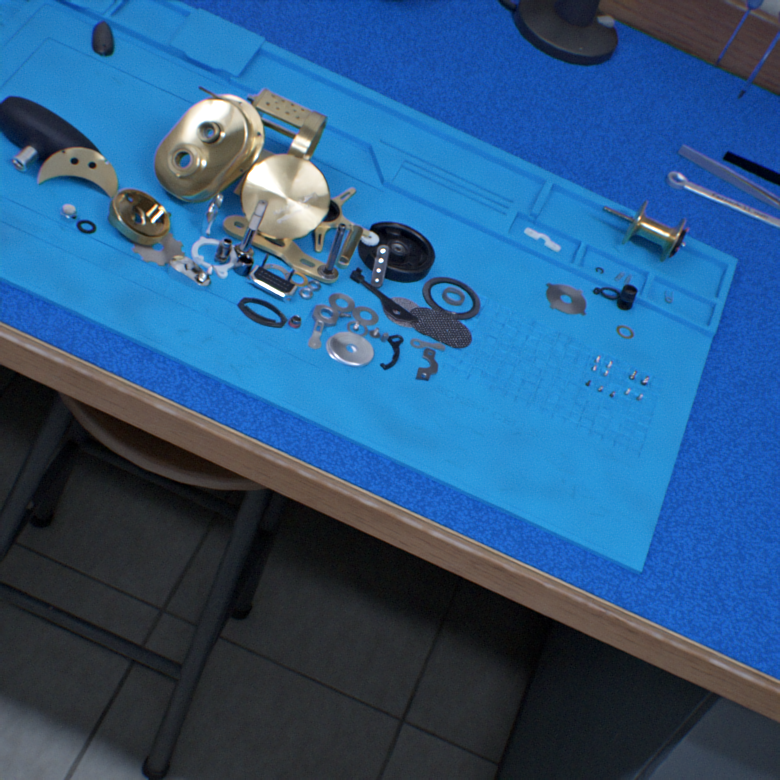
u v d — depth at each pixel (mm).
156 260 1350
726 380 1476
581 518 1313
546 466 1337
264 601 2204
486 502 1295
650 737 1467
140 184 1403
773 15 1761
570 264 1496
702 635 1279
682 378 1453
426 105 1598
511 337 1423
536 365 1408
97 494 2232
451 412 1343
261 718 2090
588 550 1297
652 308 1498
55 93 1443
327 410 1304
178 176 1385
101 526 2201
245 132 1373
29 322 1275
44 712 2004
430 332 1392
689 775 1400
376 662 2196
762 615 1311
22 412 2282
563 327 1449
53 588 2119
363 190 1485
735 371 1487
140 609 2138
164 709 2056
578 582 1275
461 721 2177
